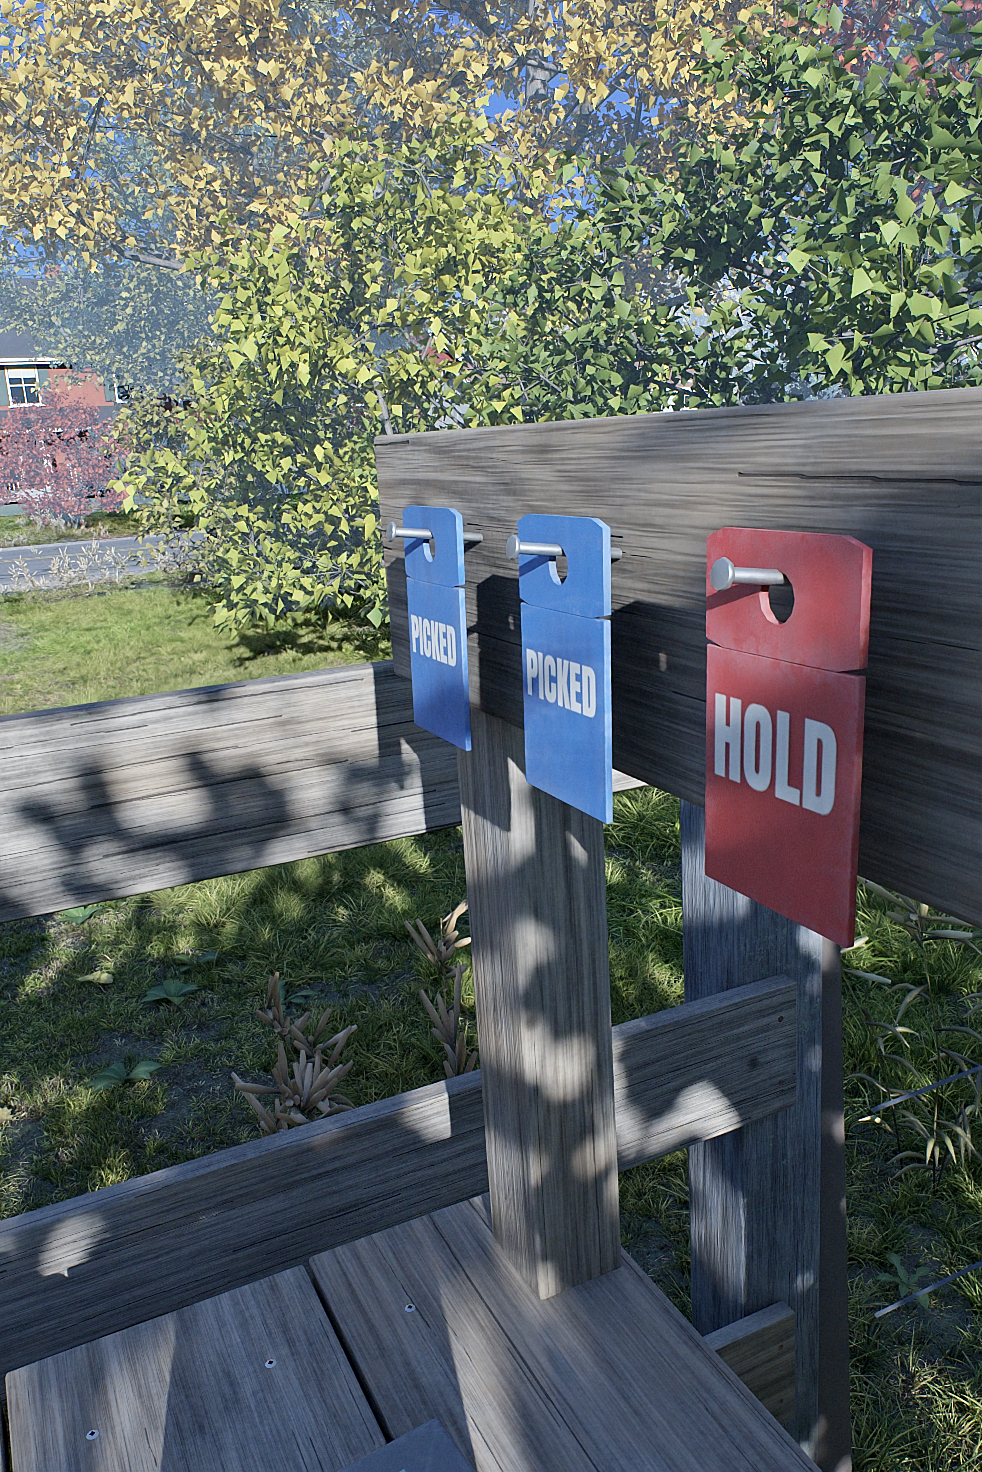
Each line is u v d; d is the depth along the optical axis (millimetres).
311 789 854
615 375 4319
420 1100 955
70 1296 851
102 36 12818
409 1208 969
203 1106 2458
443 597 527
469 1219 780
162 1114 2432
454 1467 485
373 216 5935
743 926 1106
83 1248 848
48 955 3256
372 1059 2586
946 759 304
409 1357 666
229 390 6179
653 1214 2024
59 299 24890
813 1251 1243
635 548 424
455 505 565
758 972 1126
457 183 5444
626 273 14500
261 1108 1615
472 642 574
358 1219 949
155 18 10351
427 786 895
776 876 331
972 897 304
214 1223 891
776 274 4487
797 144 3538
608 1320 684
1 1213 2138
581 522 404
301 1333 689
